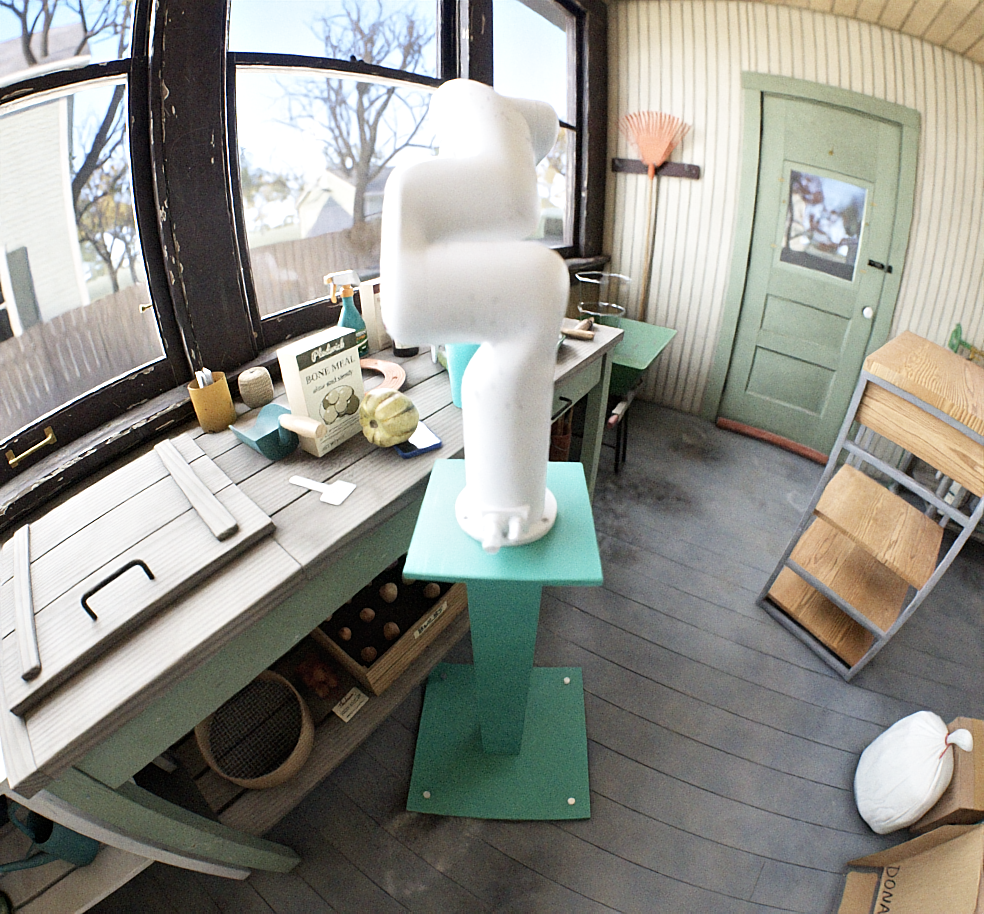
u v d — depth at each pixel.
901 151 1.107
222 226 0.717
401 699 0.912
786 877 0.495
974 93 0.594
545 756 0.927
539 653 1.231
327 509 0.547
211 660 0.392
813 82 1.211
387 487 0.590
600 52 1.699
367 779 0.860
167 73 0.447
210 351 0.798
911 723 0.576
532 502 0.465
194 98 0.526
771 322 2.030
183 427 0.748
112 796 0.247
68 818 0.207
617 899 0.568
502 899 0.593
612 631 1.289
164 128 0.509
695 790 0.794
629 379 1.744
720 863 0.594
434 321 0.343
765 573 1.436
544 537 0.480
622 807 0.788
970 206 0.954
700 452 2.196
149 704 0.292
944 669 0.832
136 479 0.556
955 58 0.556
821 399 2.010
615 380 1.801
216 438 0.709
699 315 2.277
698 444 2.268
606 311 2.635
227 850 0.422
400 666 0.957
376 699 0.903
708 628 1.258
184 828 0.344
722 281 2.100
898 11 0.570
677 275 2.247
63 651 0.268
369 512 0.544
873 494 1.095
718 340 2.255
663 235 2.183
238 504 0.519
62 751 0.187
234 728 0.761
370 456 0.657
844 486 1.146
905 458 1.748
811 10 0.967
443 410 0.787
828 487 1.149
